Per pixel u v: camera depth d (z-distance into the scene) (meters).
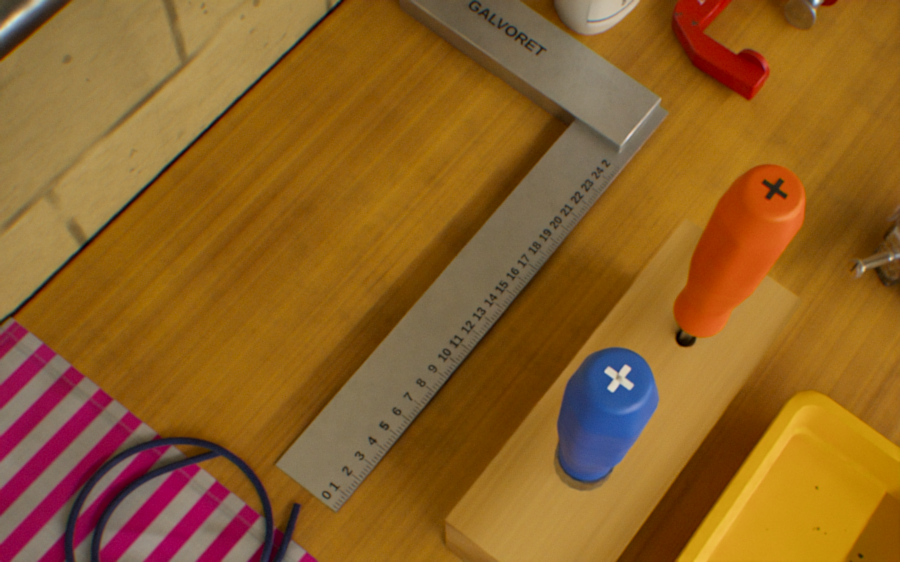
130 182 0.512
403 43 0.562
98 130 0.466
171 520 0.468
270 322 0.503
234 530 0.469
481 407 0.500
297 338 0.502
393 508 0.480
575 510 0.416
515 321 0.516
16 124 0.420
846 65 0.586
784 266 0.540
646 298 0.449
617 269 0.531
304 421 0.489
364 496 0.480
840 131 0.571
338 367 0.499
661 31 0.581
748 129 0.566
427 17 0.557
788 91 0.576
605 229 0.537
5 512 0.462
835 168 0.563
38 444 0.473
